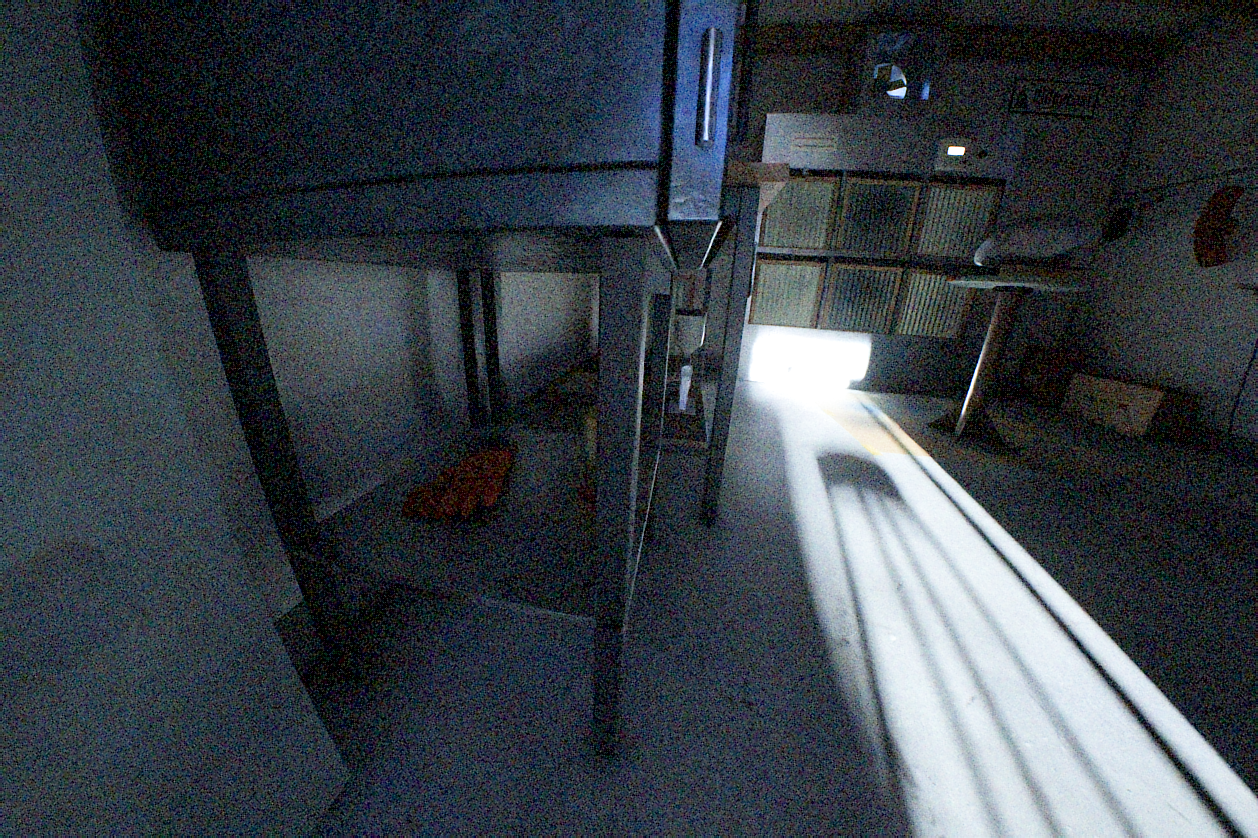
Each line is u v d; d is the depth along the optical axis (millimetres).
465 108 228
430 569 441
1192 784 384
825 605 730
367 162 252
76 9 250
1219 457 1541
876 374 2595
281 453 423
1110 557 850
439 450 776
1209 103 1616
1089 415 2067
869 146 2156
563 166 232
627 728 504
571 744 481
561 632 660
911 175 2412
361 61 229
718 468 960
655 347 756
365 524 518
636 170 223
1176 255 1812
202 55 247
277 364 480
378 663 575
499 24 208
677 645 641
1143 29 1763
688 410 1188
